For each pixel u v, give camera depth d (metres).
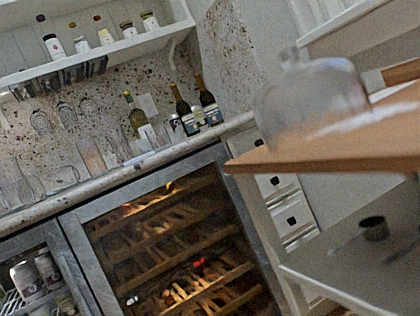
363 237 0.730
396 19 0.812
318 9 1.013
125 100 1.788
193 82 1.912
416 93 0.631
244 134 1.359
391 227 0.722
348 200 1.254
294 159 0.519
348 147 0.453
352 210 1.257
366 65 0.956
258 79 1.400
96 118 1.737
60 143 1.678
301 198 1.425
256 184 0.755
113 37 1.799
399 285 0.544
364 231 0.686
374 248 0.673
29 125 1.639
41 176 1.643
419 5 0.755
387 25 0.837
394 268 0.589
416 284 0.531
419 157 0.331
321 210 1.428
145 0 1.864
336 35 0.980
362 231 0.688
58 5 1.609
